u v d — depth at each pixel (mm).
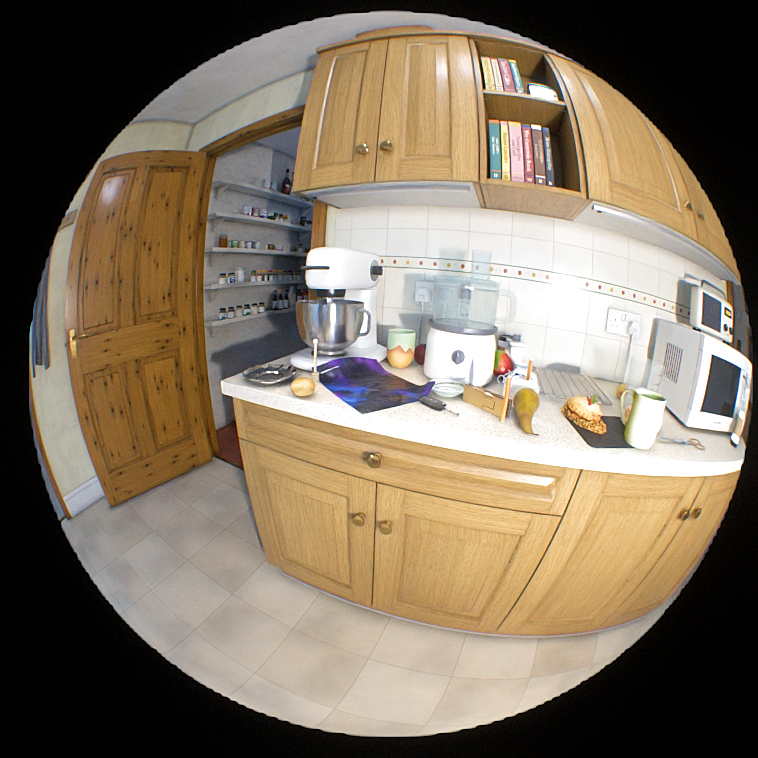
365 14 394
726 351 439
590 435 562
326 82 717
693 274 716
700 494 425
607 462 491
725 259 403
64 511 723
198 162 1267
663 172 452
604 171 557
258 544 1269
